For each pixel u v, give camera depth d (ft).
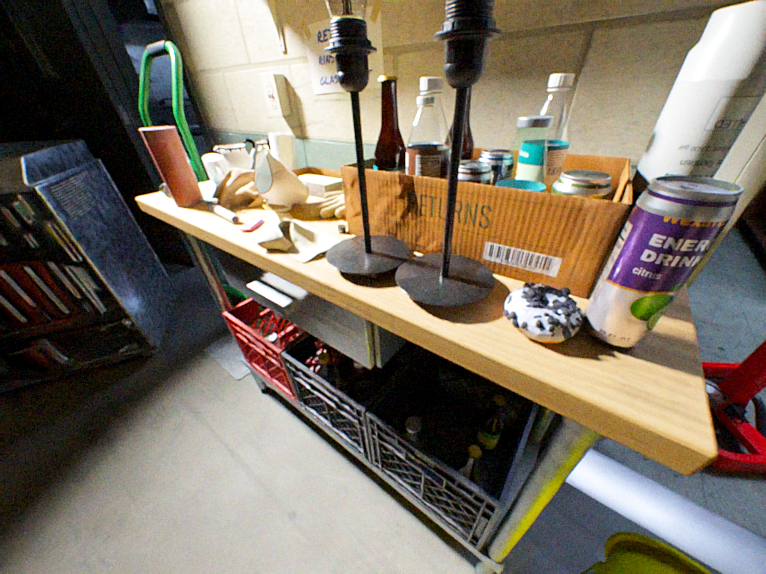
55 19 4.915
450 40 0.751
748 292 6.059
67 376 4.572
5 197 3.259
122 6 11.942
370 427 2.284
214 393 4.298
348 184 1.562
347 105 2.631
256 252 1.600
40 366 4.253
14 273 3.603
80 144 4.372
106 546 2.848
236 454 3.554
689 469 0.714
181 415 4.011
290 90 2.945
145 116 3.370
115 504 3.144
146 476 3.370
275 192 1.929
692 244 0.691
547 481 1.319
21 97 9.529
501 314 1.094
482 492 1.743
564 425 1.132
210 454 3.562
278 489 3.226
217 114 3.917
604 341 0.929
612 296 0.856
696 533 2.810
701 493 3.098
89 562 2.752
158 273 5.647
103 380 4.548
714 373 4.213
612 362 0.891
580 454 1.132
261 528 2.938
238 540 2.863
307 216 2.037
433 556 2.729
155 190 6.406
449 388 3.134
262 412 4.020
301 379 2.804
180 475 3.371
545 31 1.627
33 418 4.027
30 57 5.935
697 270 1.707
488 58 1.840
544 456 1.293
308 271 1.398
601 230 1.006
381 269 1.278
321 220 1.965
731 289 6.162
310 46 2.551
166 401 4.203
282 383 3.284
